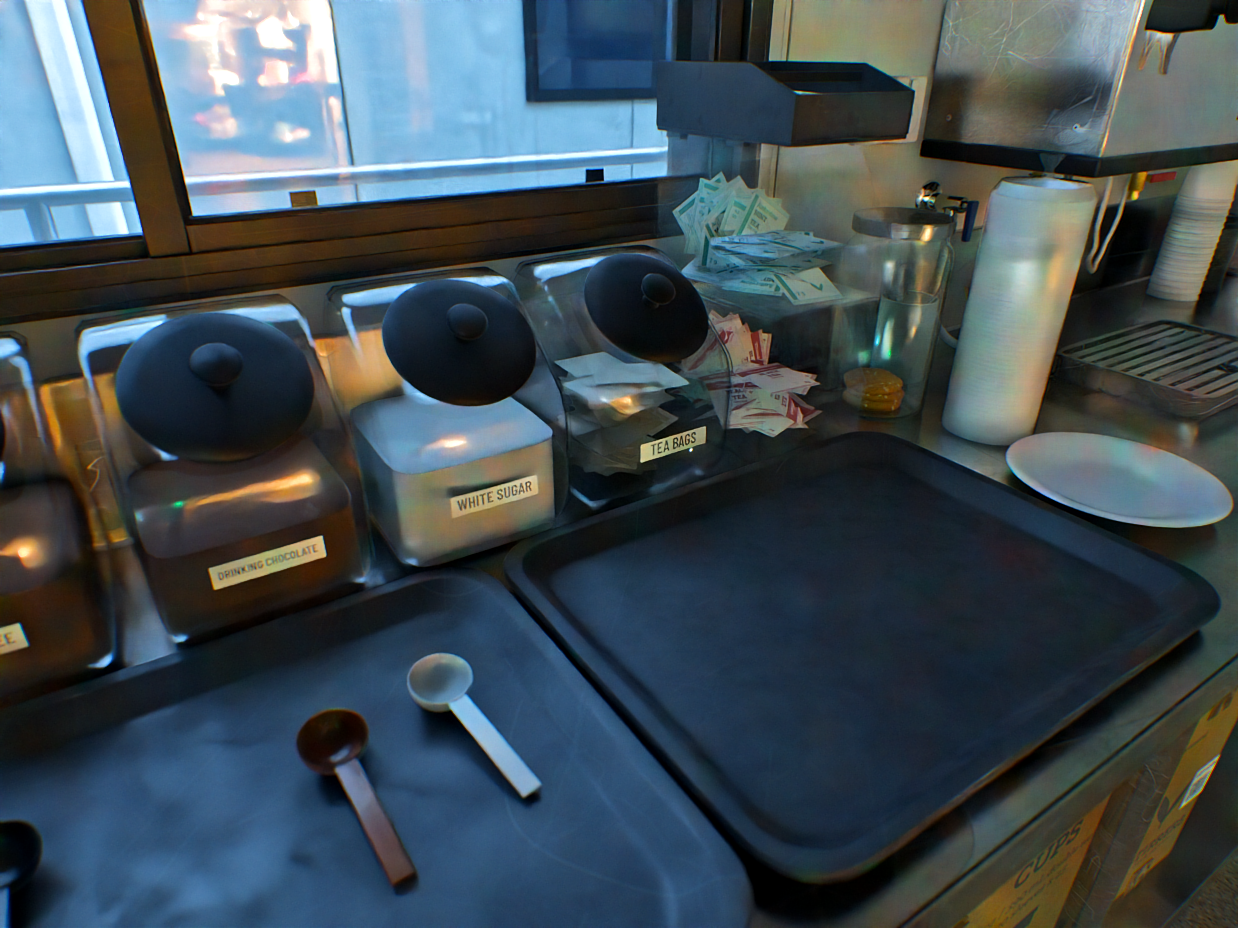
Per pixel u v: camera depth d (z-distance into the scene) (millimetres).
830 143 678
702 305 712
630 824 428
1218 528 710
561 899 391
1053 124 895
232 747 475
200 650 523
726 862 389
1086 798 471
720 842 399
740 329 911
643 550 666
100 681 496
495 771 460
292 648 543
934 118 1014
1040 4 875
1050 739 489
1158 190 1429
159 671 507
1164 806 1010
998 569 645
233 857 410
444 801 442
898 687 524
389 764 464
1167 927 1079
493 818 432
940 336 1121
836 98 662
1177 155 948
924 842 424
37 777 454
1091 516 726
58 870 403
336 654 548
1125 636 570
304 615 556
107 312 613
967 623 584
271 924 379
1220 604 578
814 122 659
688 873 395
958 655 552
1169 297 1373
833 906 392
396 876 394
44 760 465
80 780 452
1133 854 788
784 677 532
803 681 528
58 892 392
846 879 387
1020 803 447
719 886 378
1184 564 659
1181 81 895
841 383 1015
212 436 500
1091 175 873
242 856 411
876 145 997
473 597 589
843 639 566
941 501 743
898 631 575
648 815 423
